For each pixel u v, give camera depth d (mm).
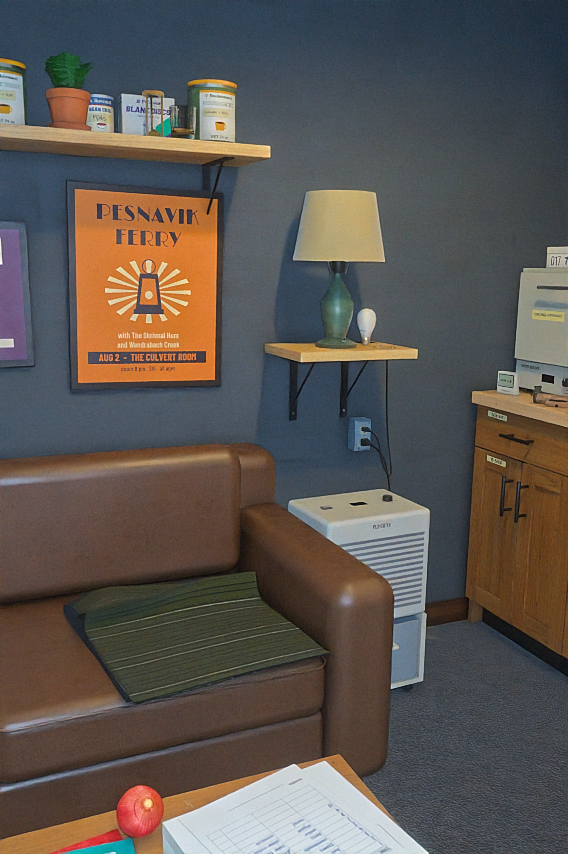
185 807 1305
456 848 1828
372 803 1217
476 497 2868
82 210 2186
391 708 2398
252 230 2405
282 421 2563
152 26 2186
